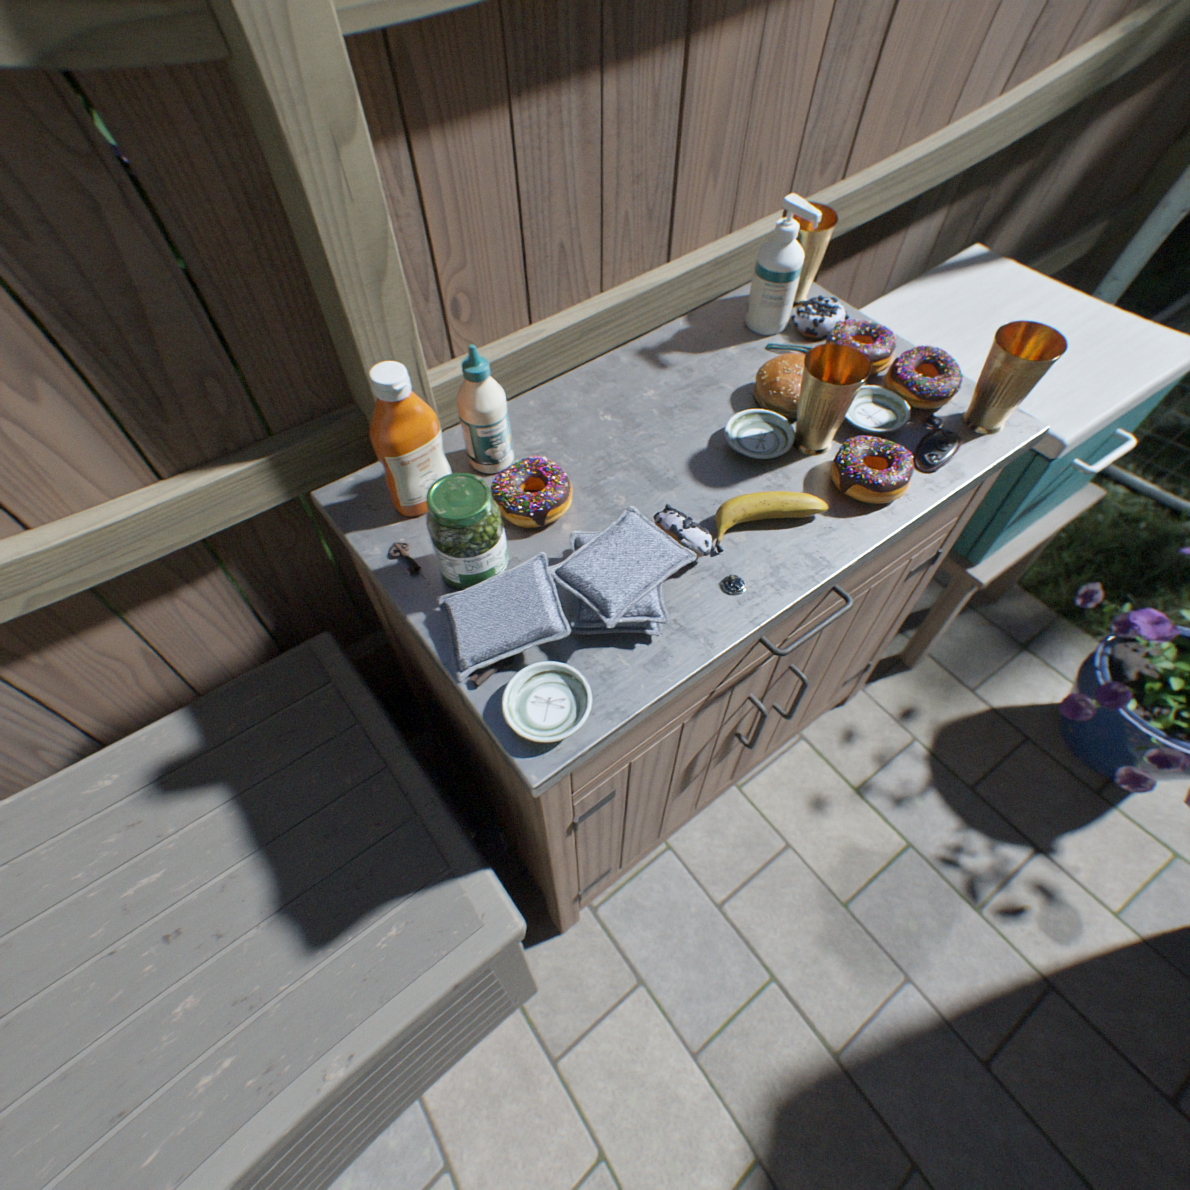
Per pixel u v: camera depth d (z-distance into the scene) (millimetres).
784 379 1069
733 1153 1310
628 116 1100
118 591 1105
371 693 1148
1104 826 1632
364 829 1022
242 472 1045
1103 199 2342
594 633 865
